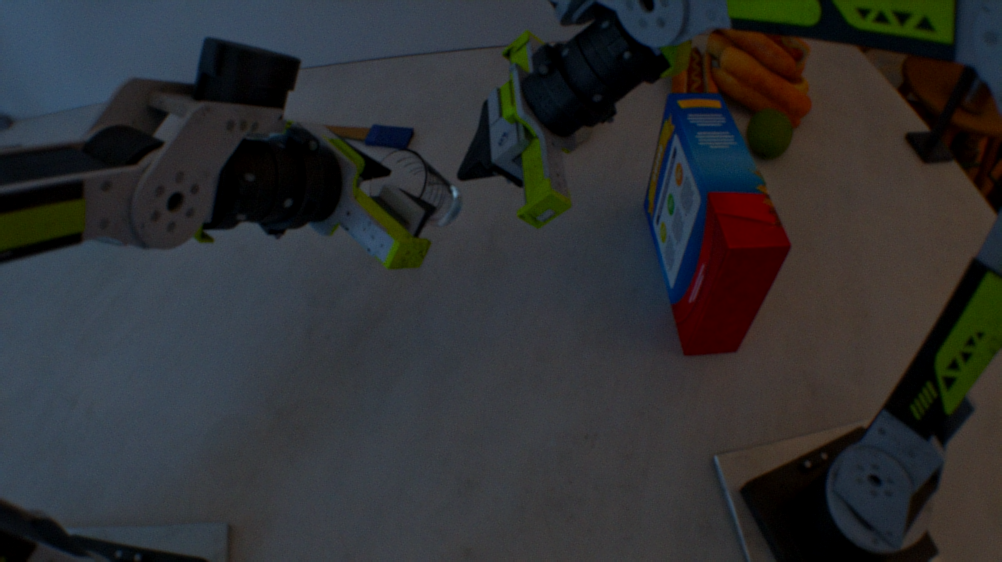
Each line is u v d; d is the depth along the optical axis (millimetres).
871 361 610
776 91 809
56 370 620
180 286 691
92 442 568
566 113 444
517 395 601
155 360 629
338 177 443
